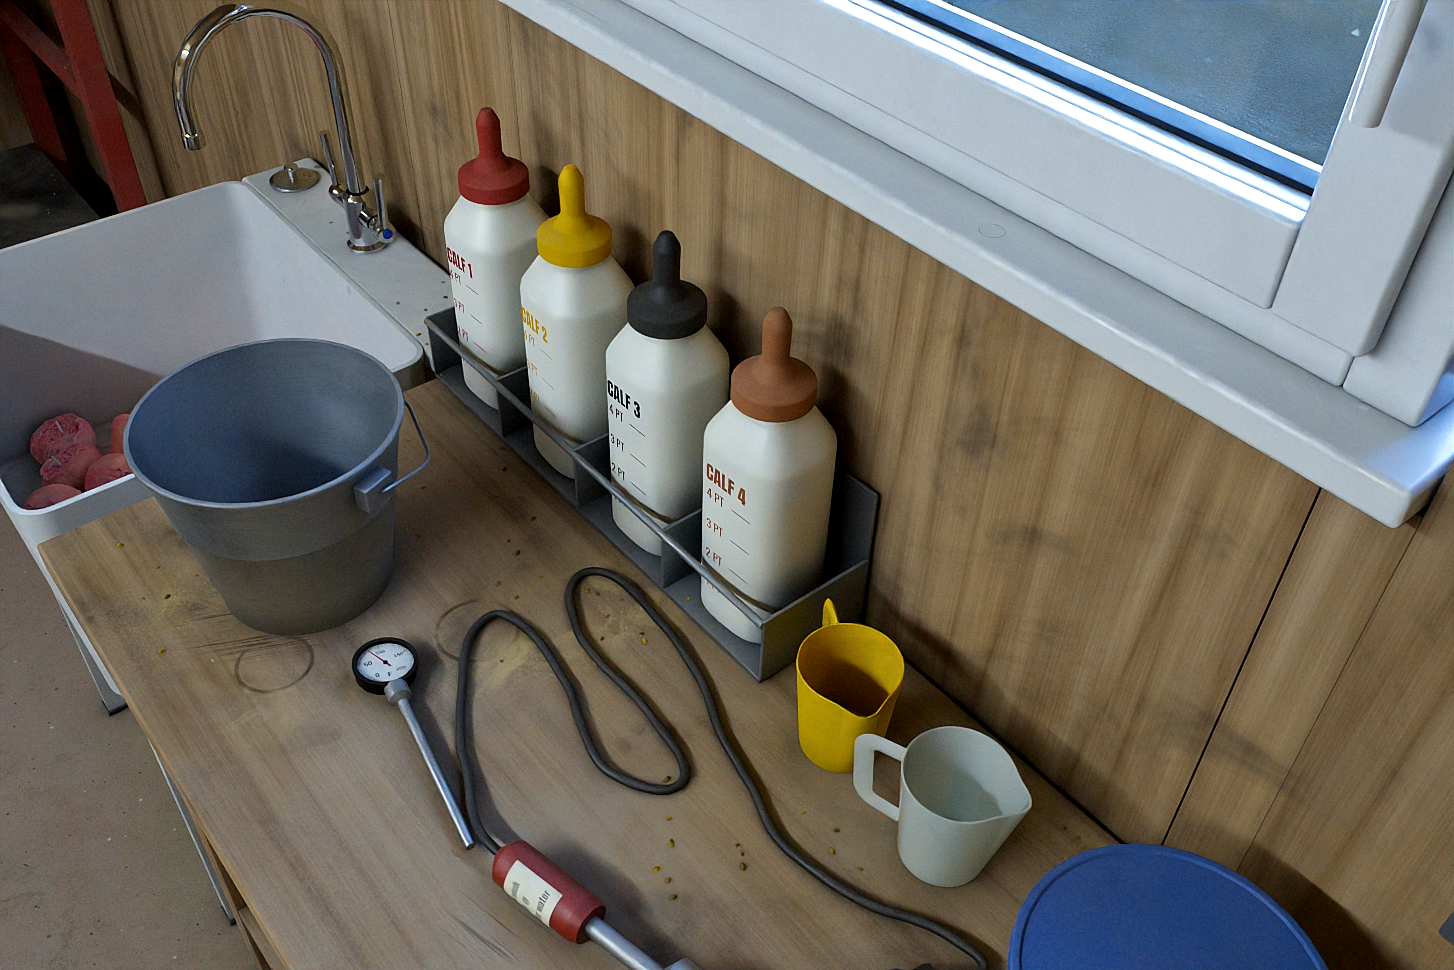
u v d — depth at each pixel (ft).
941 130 3.066
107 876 6.555
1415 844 2.827
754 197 3.738
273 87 6.504
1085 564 3.284
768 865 3.517
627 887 3.455
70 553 4.323
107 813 6.829
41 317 5.935
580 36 3.920
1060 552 3.339
